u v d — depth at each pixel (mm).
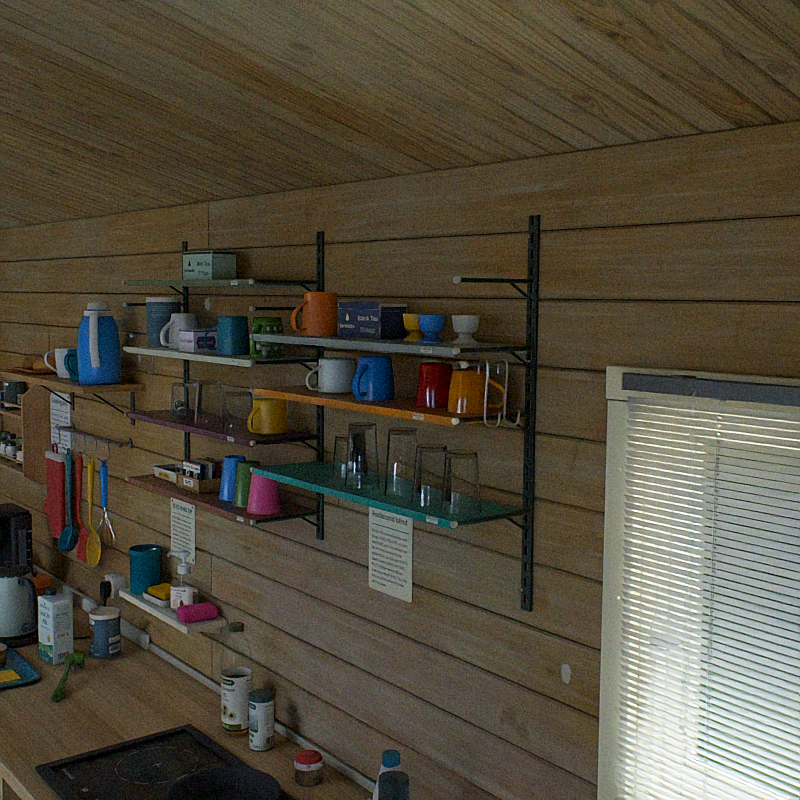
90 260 3343
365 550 2228
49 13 1636
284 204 2410
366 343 1885
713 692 1493
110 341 3028
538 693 1842
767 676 1420
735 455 1446
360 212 2177
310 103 1772
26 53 1856
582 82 1438
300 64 1604
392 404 1907
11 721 2602
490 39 1363
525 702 1863
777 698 1413
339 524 2301
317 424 2338
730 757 1480
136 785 2261
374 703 2230
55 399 3655
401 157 1956
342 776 2317
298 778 2272
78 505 3326
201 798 2195
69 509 3409
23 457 3658
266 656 2586
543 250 1768
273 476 2169
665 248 1569
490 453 1900
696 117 1463
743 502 1434
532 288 1793
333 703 2357
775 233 1425
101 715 2640
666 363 1579
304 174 2232
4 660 2963
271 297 2478
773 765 1425
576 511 1740
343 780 2298
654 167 1578
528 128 1653
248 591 2641
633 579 1593
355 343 1912
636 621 1601
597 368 1688
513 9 1268
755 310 1455
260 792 2204
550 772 1822
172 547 2973
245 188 2479
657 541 1557
